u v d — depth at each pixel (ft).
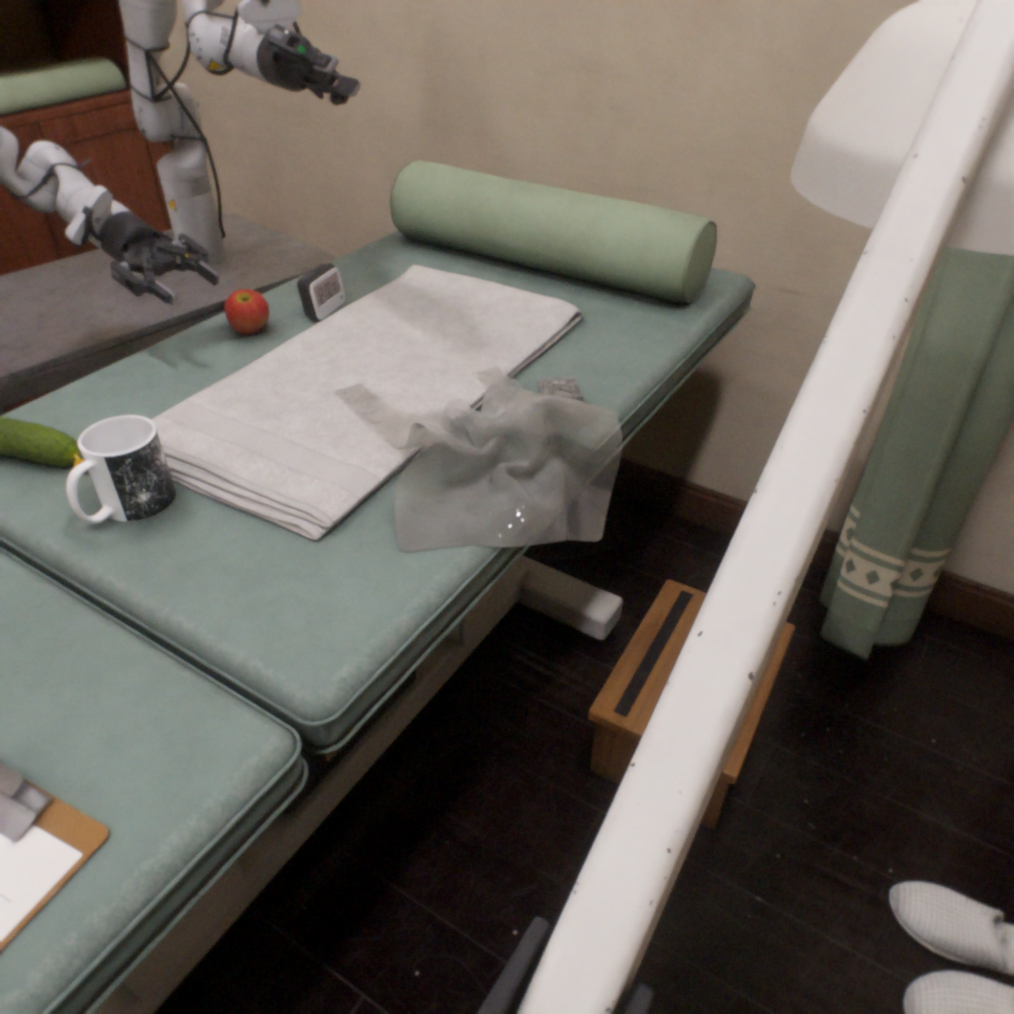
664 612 5.131
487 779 4.901
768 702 5.375
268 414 3.590
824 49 4.590
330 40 6.335
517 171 6.051
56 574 2.958
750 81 4.881
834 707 5.349
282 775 2.339
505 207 4.852
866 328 0.917
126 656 2.572
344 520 3.116
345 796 4.803
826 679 5.533
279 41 3.511
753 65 4.827
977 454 4.233
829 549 6.260
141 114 4.868
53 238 7.225
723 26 4.804
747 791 4.855
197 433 3.462
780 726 5.226
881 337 0.908
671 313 4.596
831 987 4.007
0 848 2.054
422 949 4.129
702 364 6.061
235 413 3.594
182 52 7.241
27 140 6.763
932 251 0.940
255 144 7.348
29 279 5.289
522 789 4.851
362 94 6.438
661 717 0.815
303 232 7.607
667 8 4.917
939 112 1.004
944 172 0.968
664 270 4.469
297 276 5.407
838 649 5.747
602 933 0.752
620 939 0.746
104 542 3.002
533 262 4.937
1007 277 3.571
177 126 4.953
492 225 4.908
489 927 4.218
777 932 4.212
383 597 2.791
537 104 5.689
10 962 1.855
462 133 6.134
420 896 4.341
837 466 0.869
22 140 6.731
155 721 2.379
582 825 4.672
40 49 7.875
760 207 5.236
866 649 5.013
